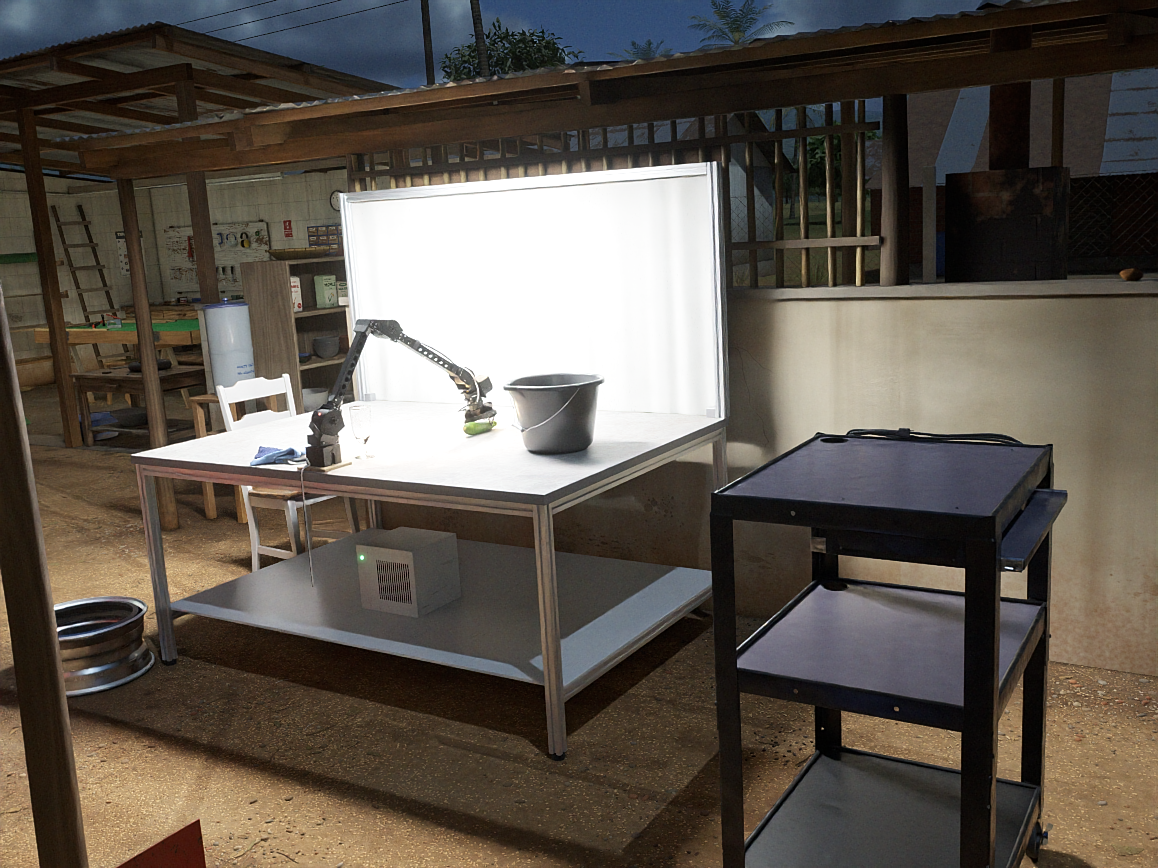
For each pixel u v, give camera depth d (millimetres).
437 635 3913
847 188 6771
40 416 11310
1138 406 3663
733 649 2357
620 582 4370
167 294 15384
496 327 4843
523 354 4797
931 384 4001
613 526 4834
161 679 4274
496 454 3868
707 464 4536
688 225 4272
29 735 2396
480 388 4249
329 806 3248
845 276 6867
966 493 2223
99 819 3251
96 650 4173
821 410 4236
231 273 14513
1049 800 3056
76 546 6269
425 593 4126
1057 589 3911
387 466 3774
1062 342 3746
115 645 4222
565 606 4133
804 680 2293
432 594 4161
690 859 2875
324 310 6938
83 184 14313
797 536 4390
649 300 4427
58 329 9240
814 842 2571
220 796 3344
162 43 7451
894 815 2664
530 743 3569
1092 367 3713
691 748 3473
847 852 2523
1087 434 3761
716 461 4342
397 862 2939
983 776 2129
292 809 3244
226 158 5679
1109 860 2767
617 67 4265
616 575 4459
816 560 2923
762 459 4404
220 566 5720
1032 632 2477
